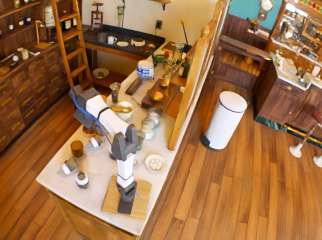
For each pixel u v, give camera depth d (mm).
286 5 3804
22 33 2085
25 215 1650
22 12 1920
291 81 2588
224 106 2259
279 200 2217
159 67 2102
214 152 2643
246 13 4487
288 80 2591
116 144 744
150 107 1552
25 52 1902
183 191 2178
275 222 1994
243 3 4347
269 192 2292
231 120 2318
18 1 1673
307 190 2367
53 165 1118
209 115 3167
